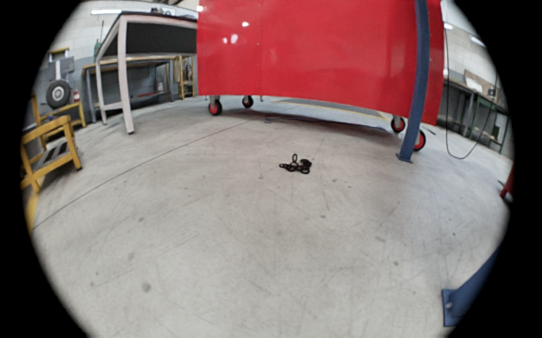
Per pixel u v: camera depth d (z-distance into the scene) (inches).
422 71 15.55
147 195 13.60
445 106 77.58
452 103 72.86
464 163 22.82
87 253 6.59
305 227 11.29
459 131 73.91
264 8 26.39
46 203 8.75
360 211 12.53
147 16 24.69
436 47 14.77
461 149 34.03
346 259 8.68
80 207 10.27
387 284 6.62
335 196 14.48
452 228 8.87
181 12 104.68
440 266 6.34
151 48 53.35
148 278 6.78
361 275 7.53
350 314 5.59
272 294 7.01
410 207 12.36
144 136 31.26
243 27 30.41
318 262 8.69
